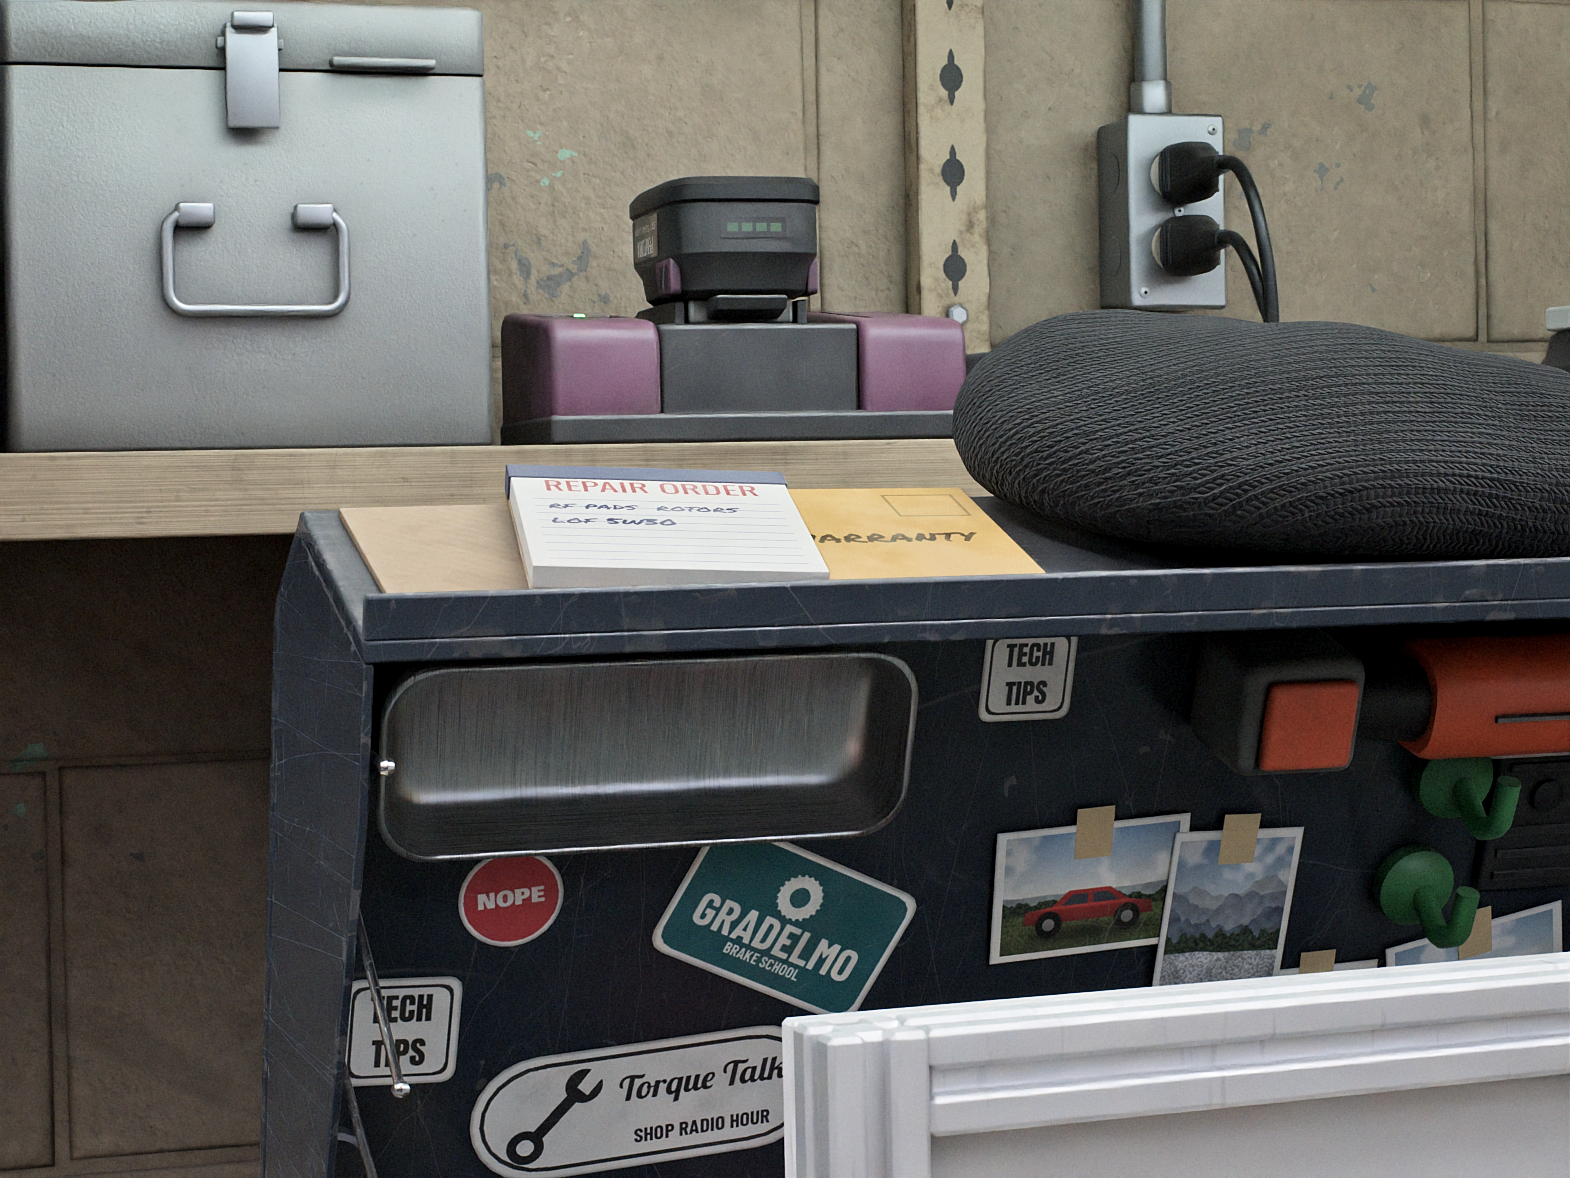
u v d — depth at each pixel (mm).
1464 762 1233
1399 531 1008
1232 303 1699
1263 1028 581
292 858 1057
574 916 1147
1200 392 1053
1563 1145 629
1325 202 1716
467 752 1096
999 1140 584
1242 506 1005
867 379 1345
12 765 1500
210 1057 1532
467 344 1306
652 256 1377
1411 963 1274
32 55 1243
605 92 1583
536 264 1574
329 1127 1001
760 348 1337
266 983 1122
